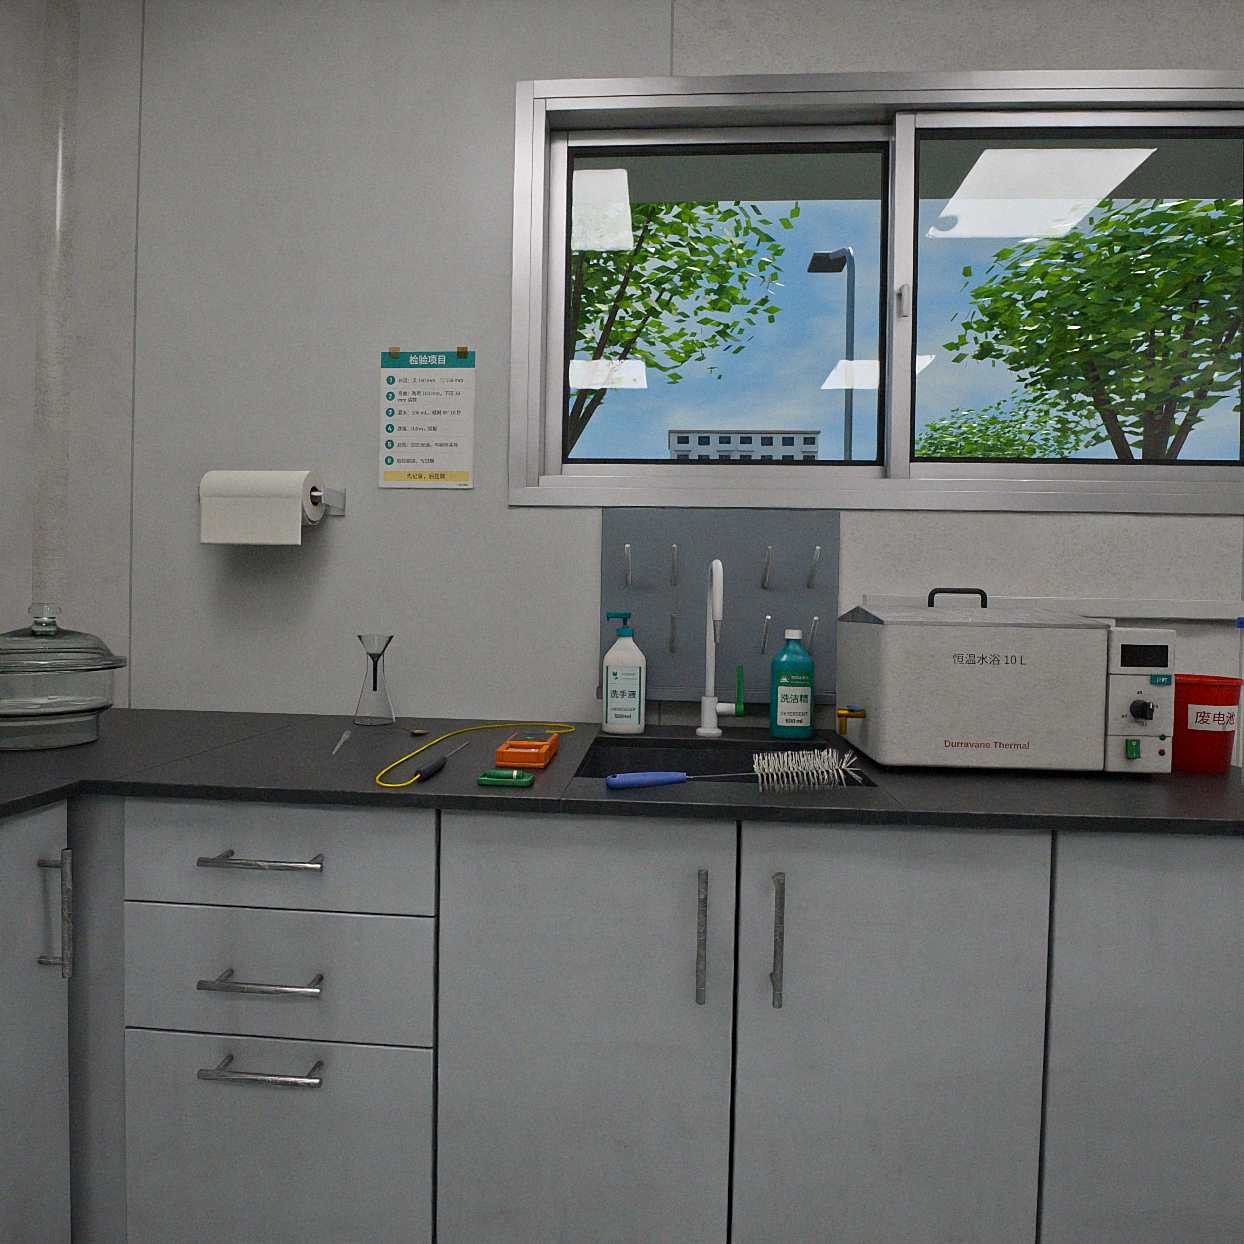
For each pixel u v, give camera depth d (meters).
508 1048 0.954
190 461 1.598
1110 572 1.477
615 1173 0.947
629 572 1.498
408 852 0.960
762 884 0.931
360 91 1.564
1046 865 0.908
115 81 1.600
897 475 1.520
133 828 0.984
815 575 1.501
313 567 1.583
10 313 1.507
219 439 1.593
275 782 0.976
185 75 1.589
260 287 1.583
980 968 0.915
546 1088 0.952
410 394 1.561
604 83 1.524
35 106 1.548
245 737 1.295
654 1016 0.942
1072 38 1.469
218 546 1.596
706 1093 0.938
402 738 1.318
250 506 1.453
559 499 1.540
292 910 0.973
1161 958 0.900
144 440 1.604
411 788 0.960
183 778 0.986
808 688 1.379
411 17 1.555
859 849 0.923
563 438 1.610
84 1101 1.015
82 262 1.609
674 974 0.939
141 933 0.985
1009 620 1.102
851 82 1.491
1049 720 1.080
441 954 0.959
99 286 1.607
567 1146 0.951
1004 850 0.911
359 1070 0.968
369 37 1.562
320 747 1.220
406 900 0.961
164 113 1.593
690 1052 0.939
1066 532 1.482
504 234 1.548
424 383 1.559
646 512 1.522
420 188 1.558
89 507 1.614
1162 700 1.069
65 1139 0.965
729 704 1.417
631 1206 0.946
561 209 1.600
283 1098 0.975
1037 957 0.910
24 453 1.551
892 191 1.531
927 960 0.919
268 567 1.589
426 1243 0.965
